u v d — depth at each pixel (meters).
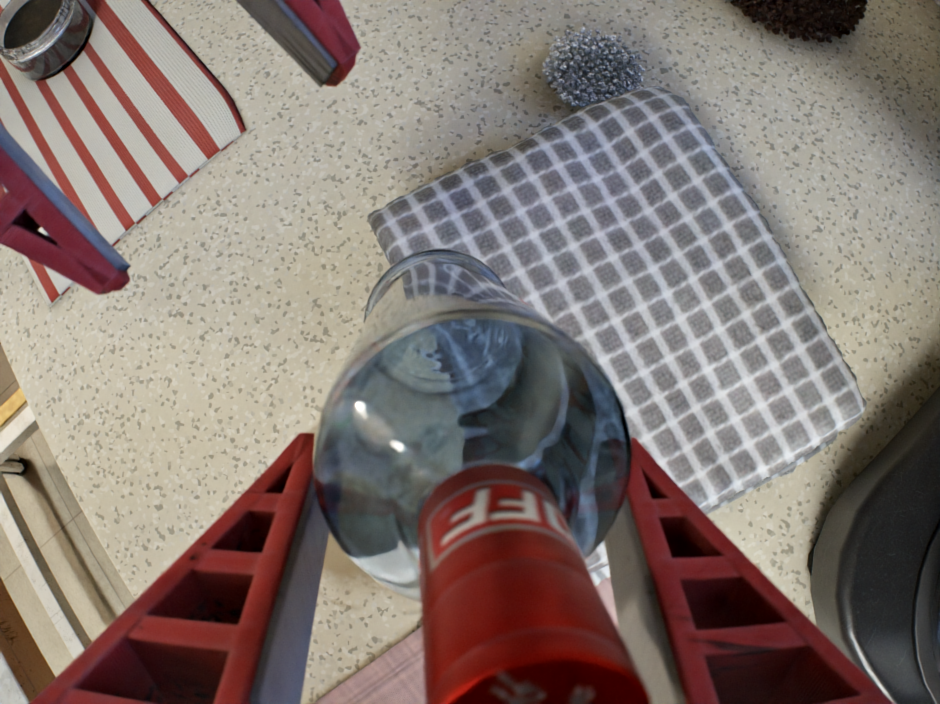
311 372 0.318
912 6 0.348
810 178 0.326
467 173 0.265
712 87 0.339
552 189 0.256
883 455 0.278
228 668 0.061
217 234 0.334
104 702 0.055
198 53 0.359
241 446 0.312
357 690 0.285
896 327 0.309
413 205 0.262
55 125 0.353
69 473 0.313
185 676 0.067
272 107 0.348
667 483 0.090
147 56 0.359
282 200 0.336
